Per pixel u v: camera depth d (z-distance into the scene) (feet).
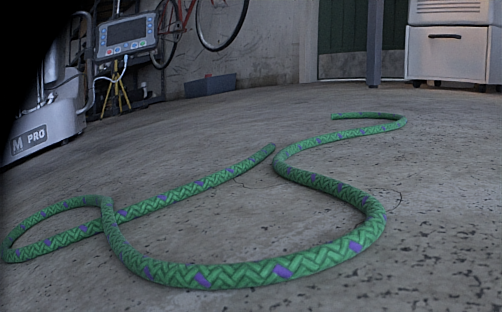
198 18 6.580
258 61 7.325
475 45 3.869
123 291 0.466
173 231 0.653
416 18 4.001
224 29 7.402
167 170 1.095
